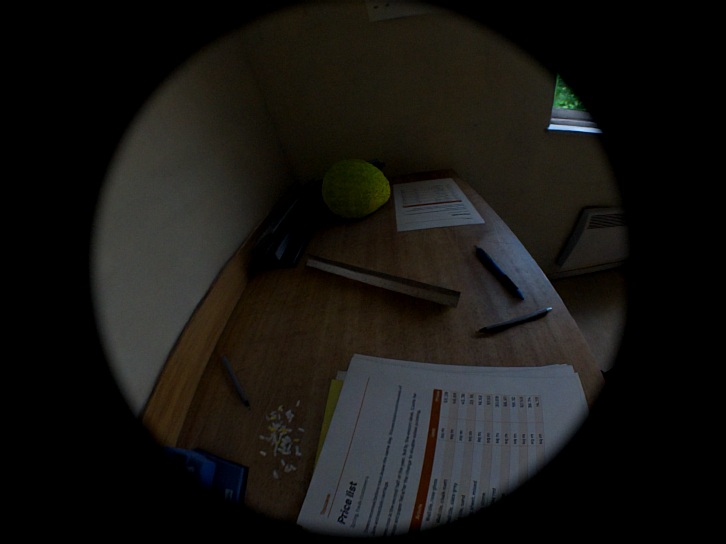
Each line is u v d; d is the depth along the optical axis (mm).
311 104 571
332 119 609
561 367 162
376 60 464
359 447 167
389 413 188
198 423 206
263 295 387
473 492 110
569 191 675
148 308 220
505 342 214
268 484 147
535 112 492
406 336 259
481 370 198
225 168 404
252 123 498
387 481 137
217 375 266
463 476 124
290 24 378
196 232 327
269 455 173
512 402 159
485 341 223
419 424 172
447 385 195
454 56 426
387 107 571
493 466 122
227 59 358
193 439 187
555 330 199
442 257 351
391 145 667
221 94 364
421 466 141
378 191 465
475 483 116
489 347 216
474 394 179
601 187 615
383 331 273
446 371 210
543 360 181
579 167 586
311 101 564
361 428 182
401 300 305
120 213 183
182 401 218
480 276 299
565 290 1017
